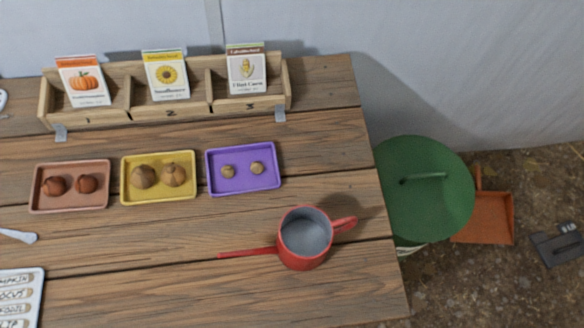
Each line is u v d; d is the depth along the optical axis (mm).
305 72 1055
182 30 1012
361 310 830
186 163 933
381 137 1667
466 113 1587
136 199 894
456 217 1238
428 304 1640
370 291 845
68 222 871
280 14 1009
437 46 1203
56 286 819
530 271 1714
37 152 931
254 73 974
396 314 830
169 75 947
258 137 974
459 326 1613
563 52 1314
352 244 883
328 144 976
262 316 816
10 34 956
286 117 1000
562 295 1681
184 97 988
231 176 917
